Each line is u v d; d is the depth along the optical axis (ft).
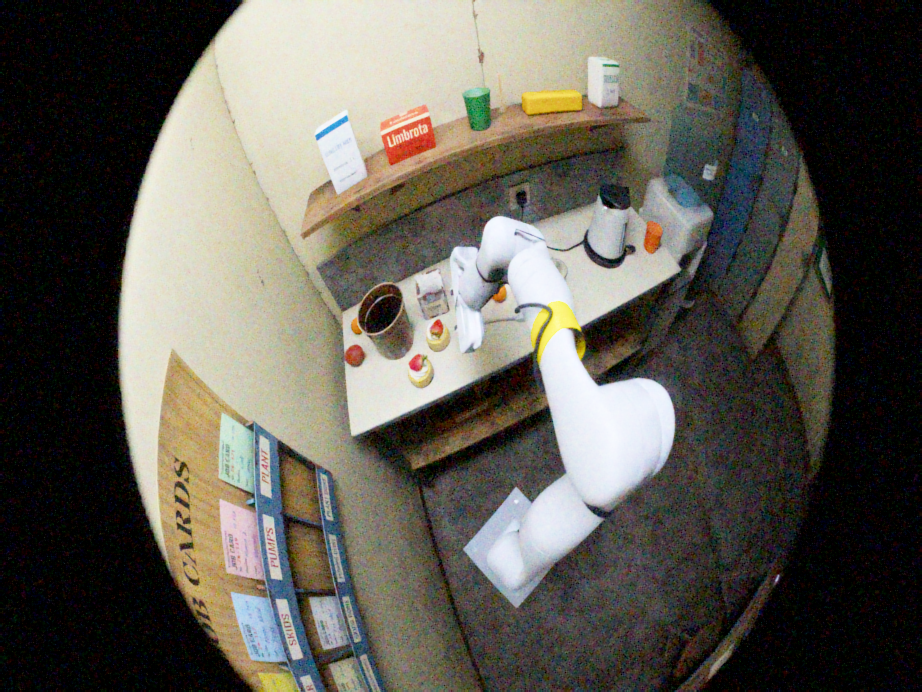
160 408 0.558
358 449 3.101
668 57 2.197
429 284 3.022
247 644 0.471
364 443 3.346
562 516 1.063
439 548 4.548
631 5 1.652
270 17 0.878
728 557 3.004
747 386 4.579
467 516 4.779
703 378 5.041
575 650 3.207
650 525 4.020
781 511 2.615
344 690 0.891
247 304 1.639
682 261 4.264
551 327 0.981
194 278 1.006
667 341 5.657
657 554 3.707
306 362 2.474
